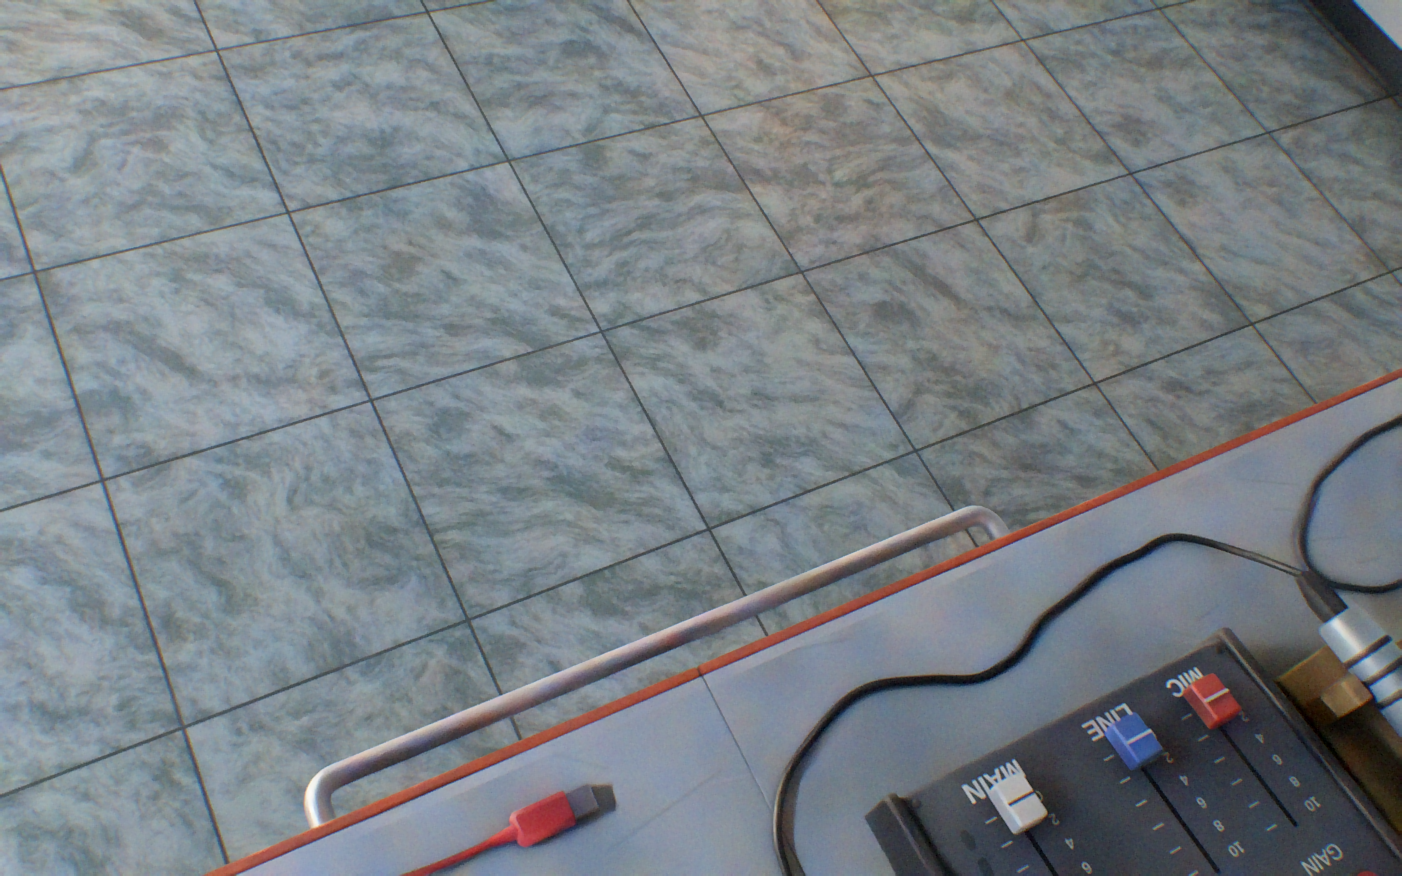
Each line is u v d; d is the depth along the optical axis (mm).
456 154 1961
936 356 1936
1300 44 2526
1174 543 723
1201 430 1960
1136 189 2215
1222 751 620
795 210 2036
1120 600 696
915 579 678
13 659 1448
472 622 1575
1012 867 570
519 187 1951
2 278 1698
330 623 1540
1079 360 1986
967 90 2264
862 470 1802
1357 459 782
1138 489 739
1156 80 2381
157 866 1365
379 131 1955
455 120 1996
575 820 572
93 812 1381
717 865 581
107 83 1902
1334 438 787
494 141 1989
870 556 746
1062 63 2354
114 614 1496
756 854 587
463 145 1973
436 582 1593
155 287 1736
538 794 582
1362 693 648
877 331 1939
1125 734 603
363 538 1605
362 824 561
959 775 593
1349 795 614
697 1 2250
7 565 1501
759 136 2106
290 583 1556
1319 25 2572
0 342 1649
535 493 1684
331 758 1458
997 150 2199
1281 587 721
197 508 1583
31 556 1512
